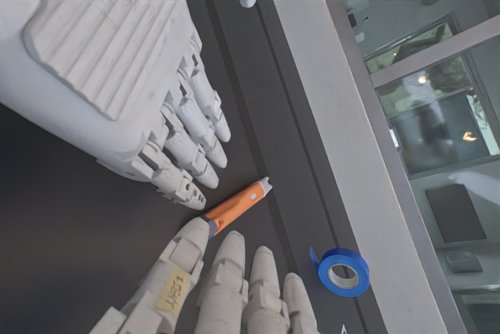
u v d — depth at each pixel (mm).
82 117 65
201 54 305
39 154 133
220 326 66
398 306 726
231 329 67
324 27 757
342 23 777
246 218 278
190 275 76
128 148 82
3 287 108
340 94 752
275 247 313
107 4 63
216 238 228
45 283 119
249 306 94
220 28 375
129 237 160
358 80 769
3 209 115
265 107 431
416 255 692
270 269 116
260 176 337
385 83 735
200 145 144
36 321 113
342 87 747
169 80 98
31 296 114
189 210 211
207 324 66
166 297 61
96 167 156
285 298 115
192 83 136
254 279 107
